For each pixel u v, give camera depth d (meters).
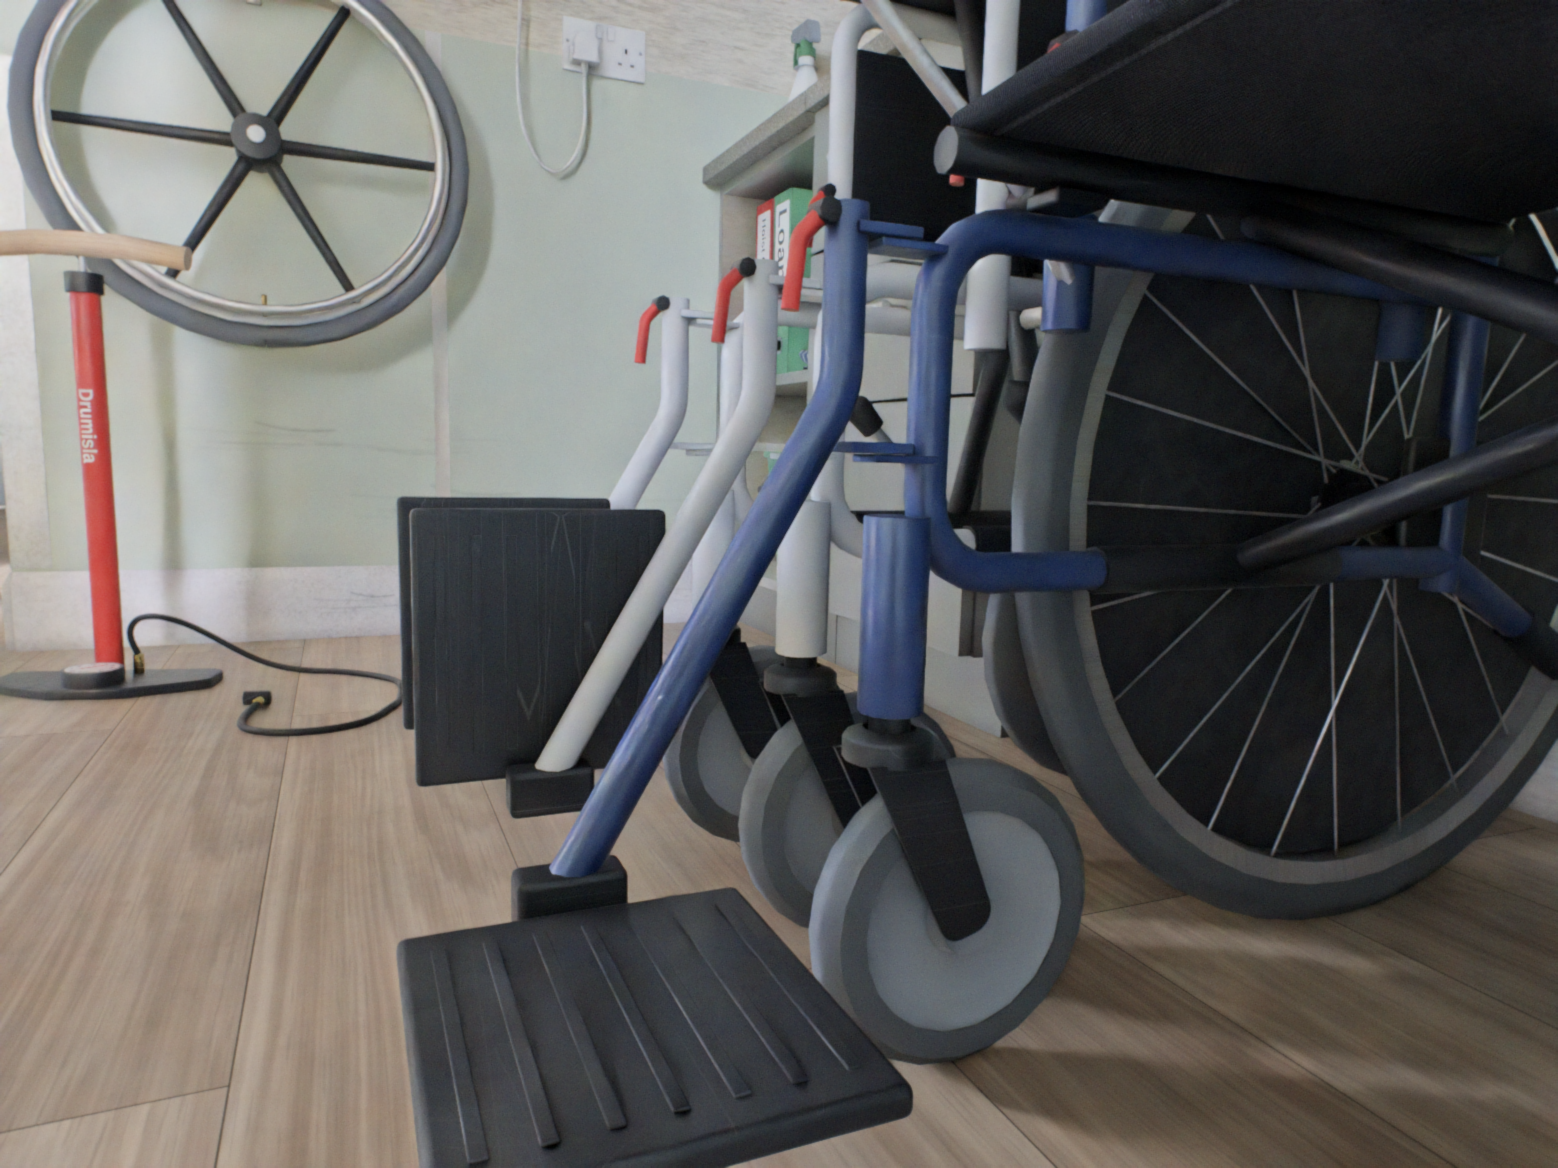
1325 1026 0.602
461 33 1.679
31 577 1.539
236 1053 0.547
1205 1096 0.532
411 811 0.912
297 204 1.533
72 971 0.627
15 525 1.527
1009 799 0.536
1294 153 0.490
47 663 1.465
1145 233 0.528
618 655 0.603
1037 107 0.433
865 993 0.516
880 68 0.838
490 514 0.582
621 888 0.457
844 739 0.513
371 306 1.572
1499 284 0.423
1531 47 0.378
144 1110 0.500
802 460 0.467
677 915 0.437
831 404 0.469
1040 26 0.641
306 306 1.509
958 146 0.454
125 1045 0.553
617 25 1.776
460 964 0.394
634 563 0.621
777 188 1.814
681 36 1.822
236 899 0.729
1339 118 0.446
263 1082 0.523
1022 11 0.634
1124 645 0.656
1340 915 0.751
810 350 1.498
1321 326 0.696
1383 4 0.346
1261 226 0.528
